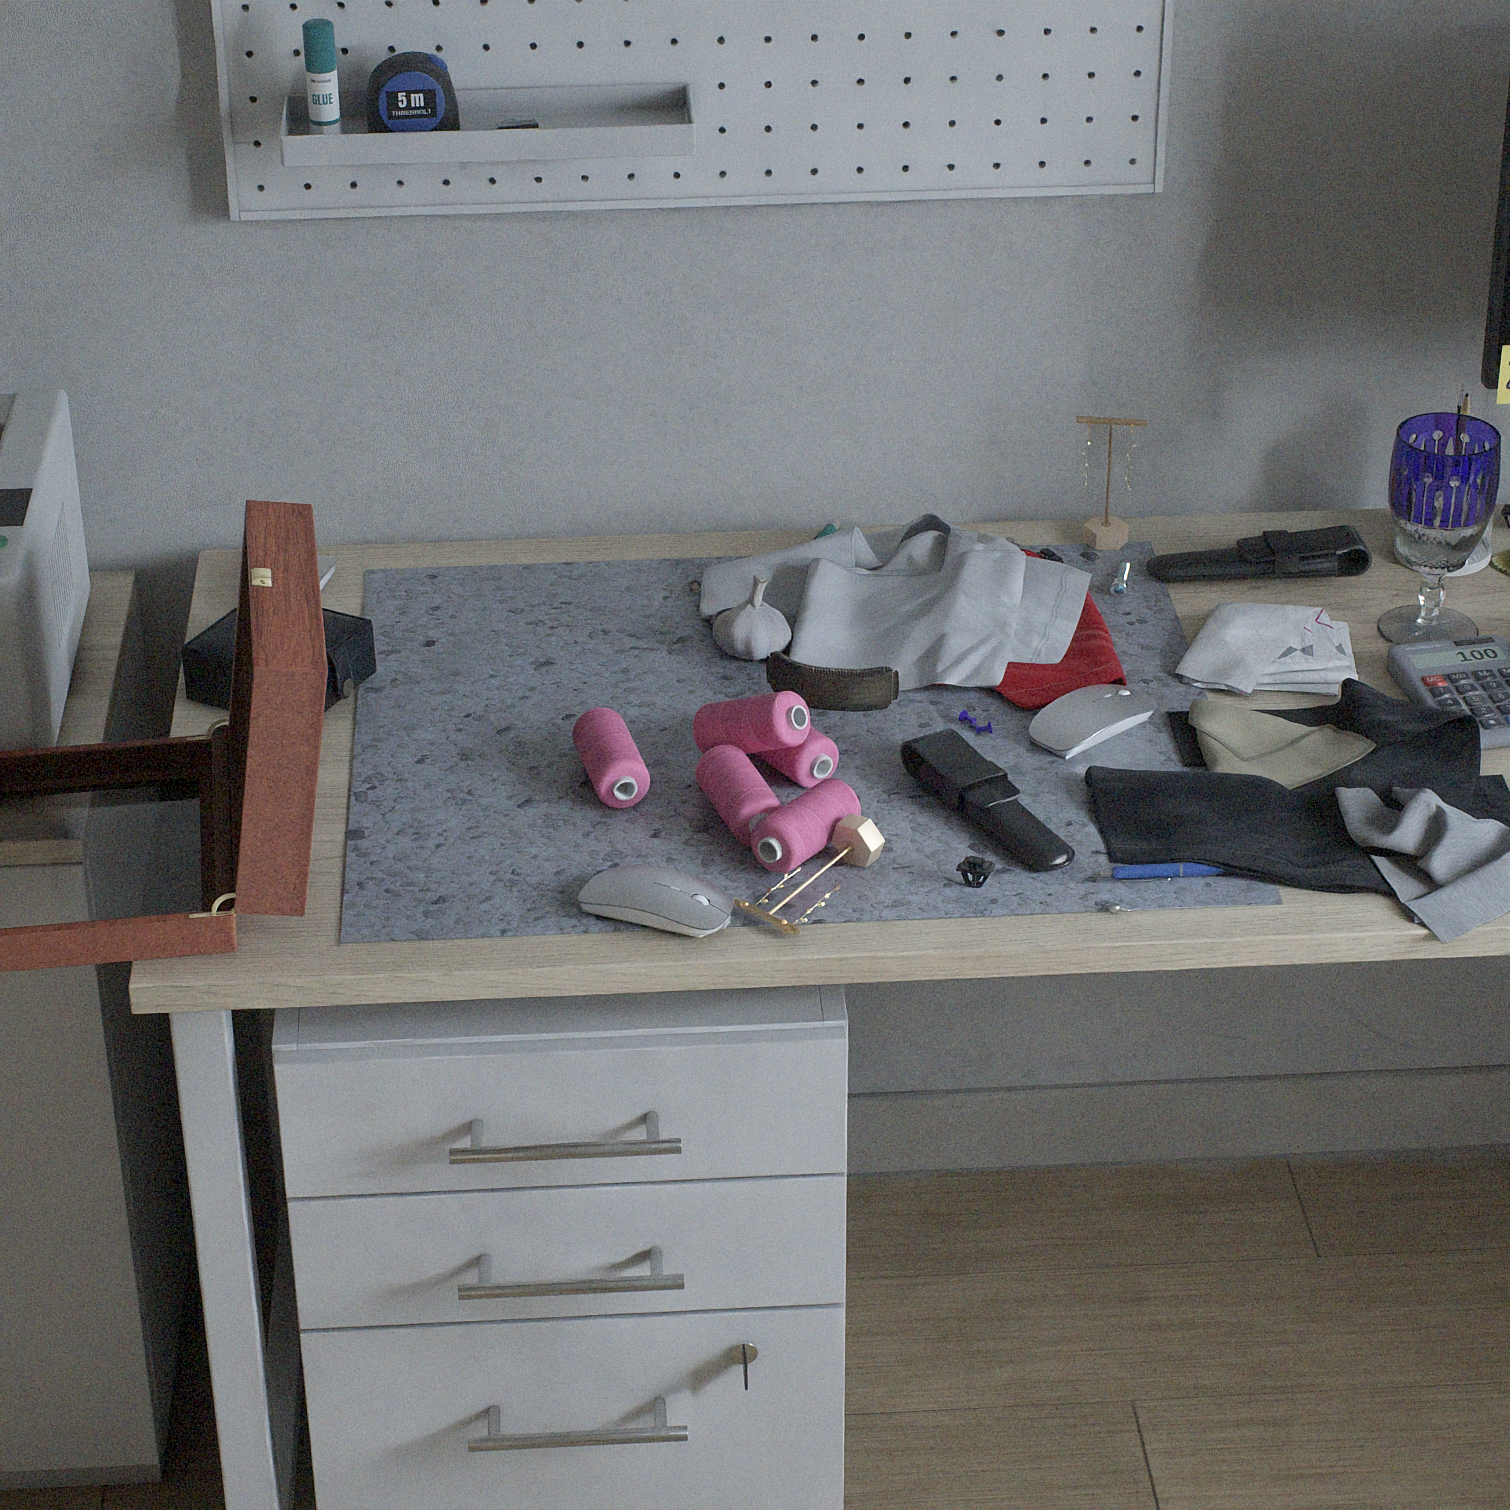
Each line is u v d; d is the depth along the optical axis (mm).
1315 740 2635
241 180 2775
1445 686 2678
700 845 2514
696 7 2726
